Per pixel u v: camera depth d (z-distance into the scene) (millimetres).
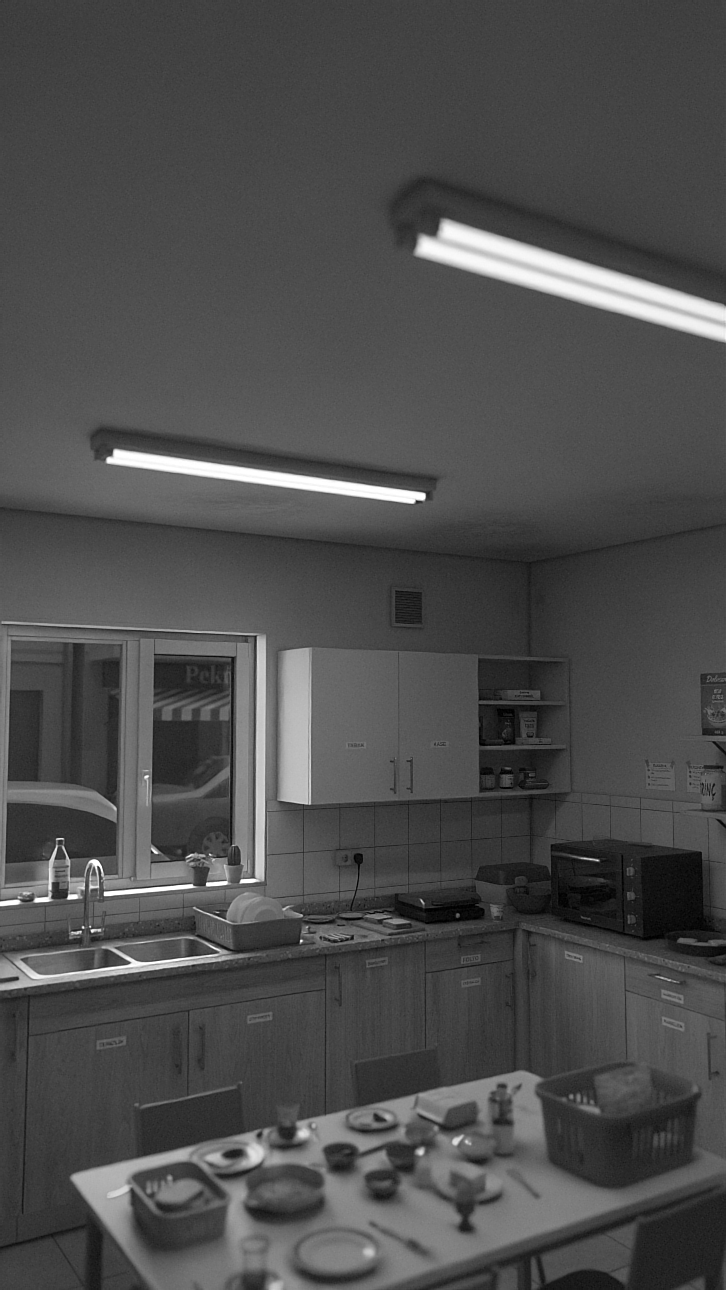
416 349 2447
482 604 5566
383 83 1431
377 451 3375
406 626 5274
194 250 1935
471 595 5531
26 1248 3619
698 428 3114
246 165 1640
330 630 5061
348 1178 2447
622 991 4267
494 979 4728
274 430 3131
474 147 1589
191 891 4605
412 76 1416
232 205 1767
